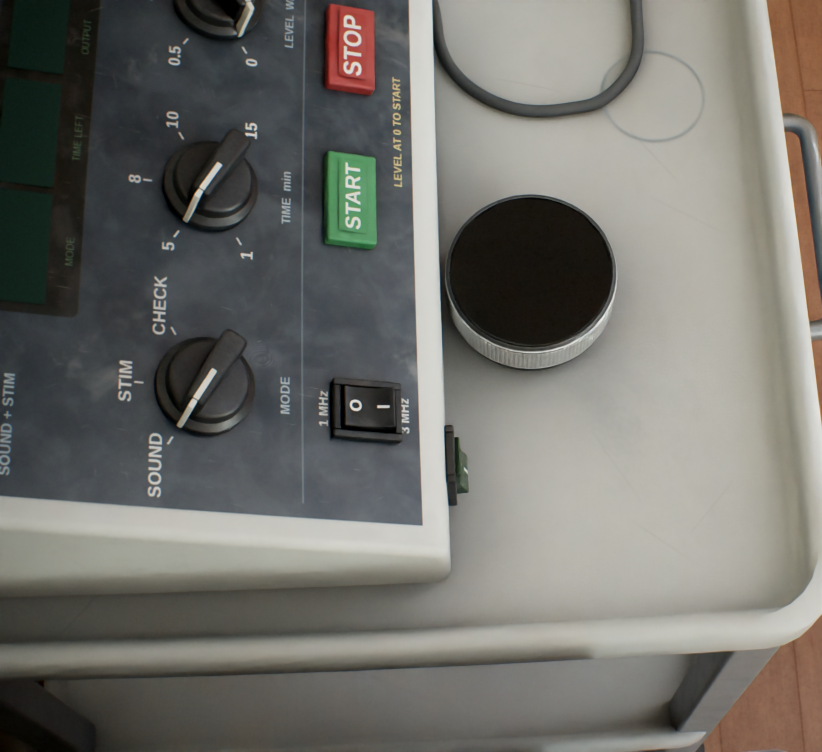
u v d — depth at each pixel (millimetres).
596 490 726
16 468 594
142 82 674
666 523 722
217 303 653
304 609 698
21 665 664
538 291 727
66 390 613
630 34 814
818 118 1711
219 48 696
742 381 749
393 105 723
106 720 1003
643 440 736
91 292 631
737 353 754
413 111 727
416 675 1028
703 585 713
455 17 811
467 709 1022
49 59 658
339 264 683
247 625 693
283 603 698
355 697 1020
